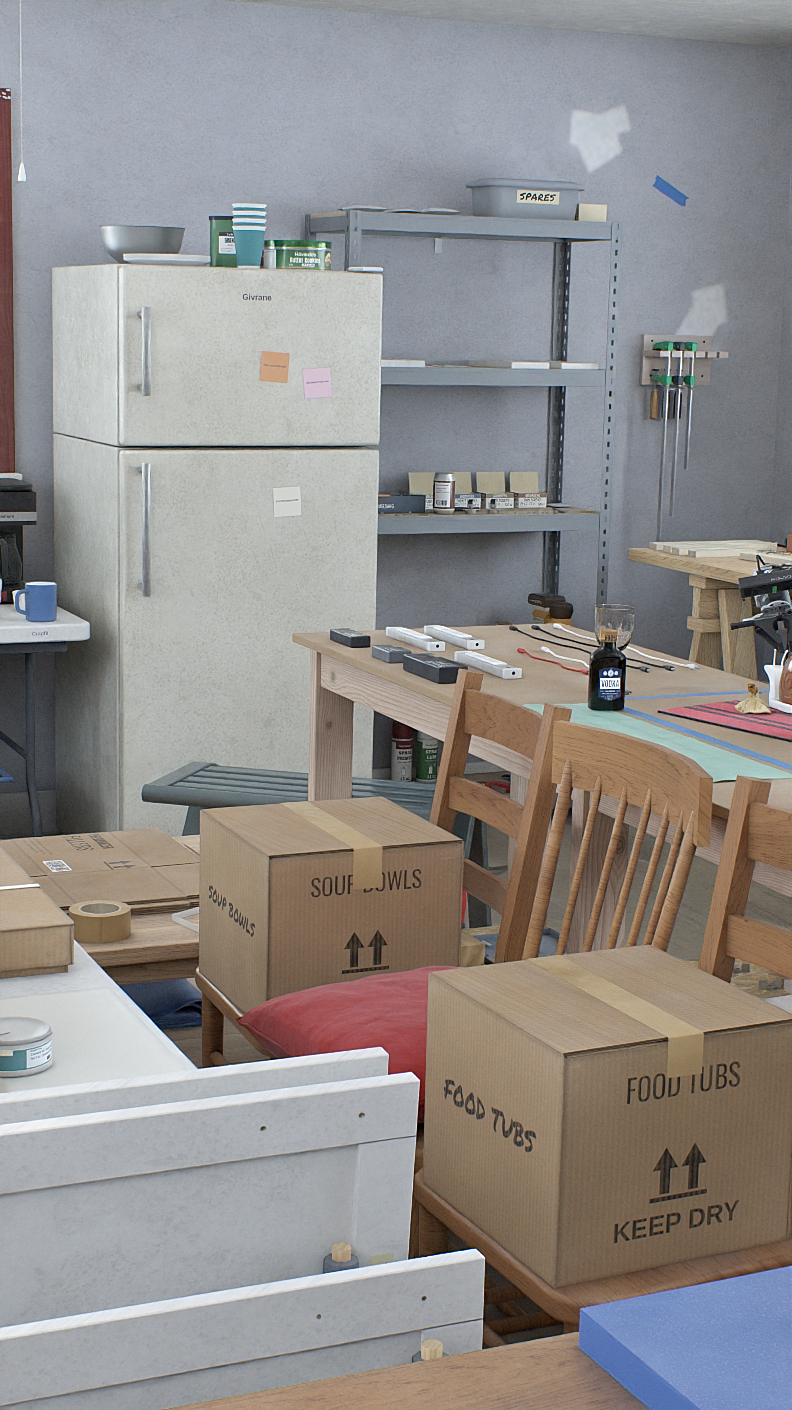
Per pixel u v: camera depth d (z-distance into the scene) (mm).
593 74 6643
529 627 4749
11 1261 1863
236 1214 1941
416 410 6607
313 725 4574
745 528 7156
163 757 5608
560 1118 2369
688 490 7043
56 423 6024
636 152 6749
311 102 6300
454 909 3334
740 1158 2493
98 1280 1902
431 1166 2667
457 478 6639
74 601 5945
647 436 6946
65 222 6076
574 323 6769
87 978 2558
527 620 6891
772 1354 1550
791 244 6997
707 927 2845
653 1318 1602
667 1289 2421
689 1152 2458
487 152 6549
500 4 6101
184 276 5402
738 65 6837
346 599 5735
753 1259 2493
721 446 7063
